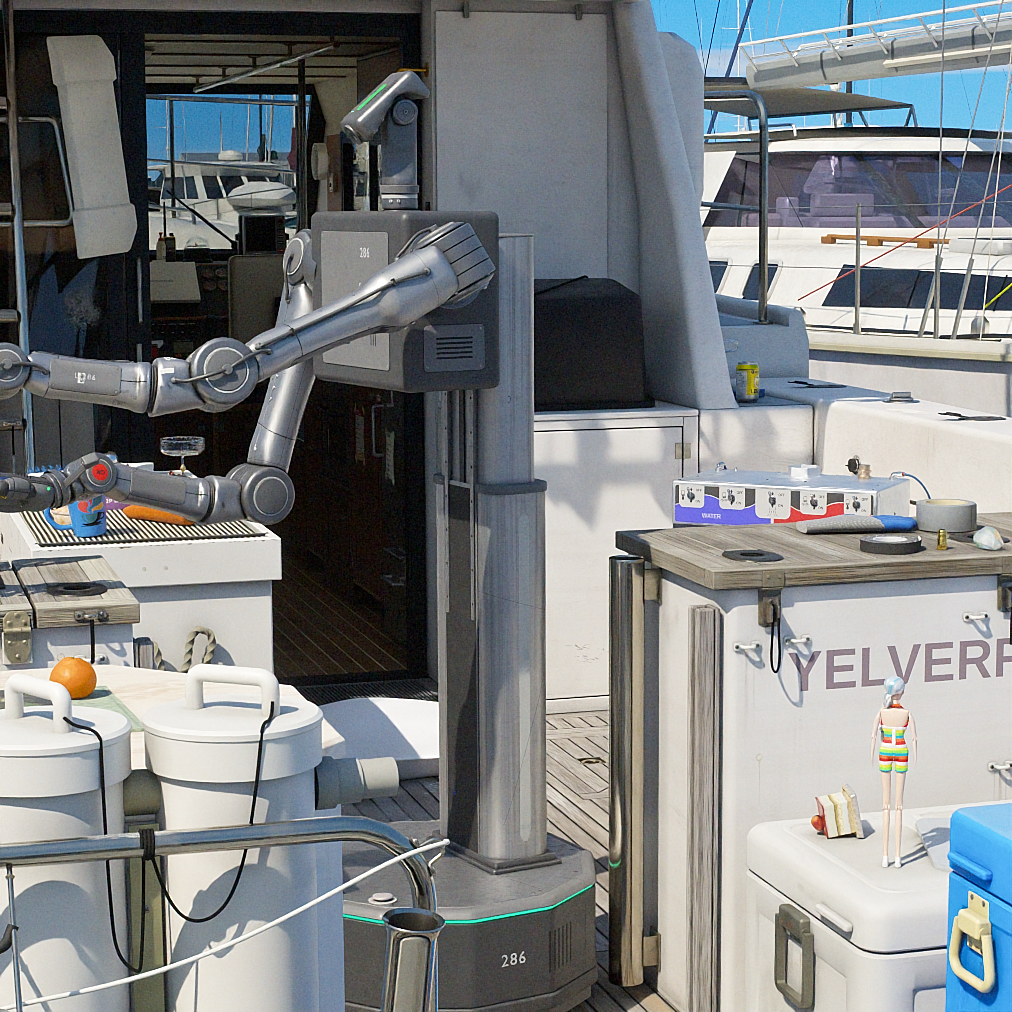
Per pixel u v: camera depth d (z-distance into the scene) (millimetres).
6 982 2284
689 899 3845
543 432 6279
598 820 5289
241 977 2339
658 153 6553
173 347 10489
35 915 2271
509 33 6609
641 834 4053
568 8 6660
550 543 6325
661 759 4061
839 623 3817
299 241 4064
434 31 6556
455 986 3791
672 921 4042
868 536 3967
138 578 4743
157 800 2352
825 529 4122
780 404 6504
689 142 6860
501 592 3934
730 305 7742
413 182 3855
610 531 6371
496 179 6654
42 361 3375
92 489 3852
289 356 3497
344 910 3811
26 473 6094
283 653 7275
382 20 6630
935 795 3910
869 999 3286
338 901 2787
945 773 3910
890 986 3278
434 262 3571
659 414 6363
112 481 3877
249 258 9797
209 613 4813
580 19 6653
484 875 3972
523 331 3908
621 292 6431
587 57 6685
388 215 3731
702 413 6404
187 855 2331
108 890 2291
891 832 3637
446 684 4094
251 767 2304
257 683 2362
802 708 3817
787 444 6488
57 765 2248
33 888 2267
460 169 6620
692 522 4833
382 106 3793
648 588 4020
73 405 6497
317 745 2369
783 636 3791
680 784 3973
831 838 3606
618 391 6425
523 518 3932
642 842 4058
